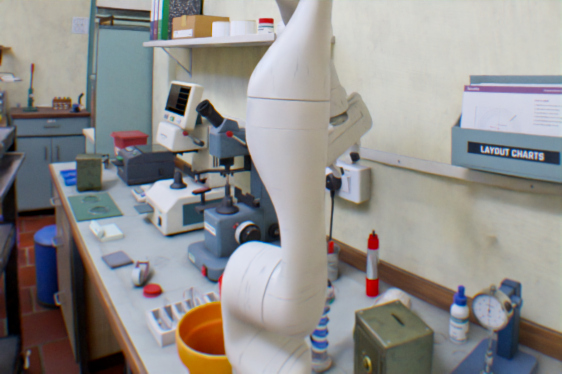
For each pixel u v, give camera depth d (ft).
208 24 4.743
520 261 2.067
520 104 2.096
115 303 2.350
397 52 3.014
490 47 2.433
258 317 1.169
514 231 2.131
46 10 10.748
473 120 2.290
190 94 3.854
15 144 4.267
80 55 11.220
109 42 6.530
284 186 1.254
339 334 2.147
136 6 26.782
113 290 2.505
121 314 2.235
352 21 3.421
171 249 3.247
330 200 3.383
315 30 1.394
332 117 2.614
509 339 1.747
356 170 3.007
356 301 2.513
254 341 1.248
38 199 8.796
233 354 1.194
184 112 3.817
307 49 1.368
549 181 1.996
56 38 10.840
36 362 4.158
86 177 4.554
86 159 4.589
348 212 3.200
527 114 2.048
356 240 3.090
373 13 3.245
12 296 4.033
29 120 8.976
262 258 1.300
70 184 4.701
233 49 4.961
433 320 2.242
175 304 2.294
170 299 2.468
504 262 2.139
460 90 2.564
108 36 6.531
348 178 3.044
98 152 6.155
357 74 3.311
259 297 1.183
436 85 2.714
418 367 1.544
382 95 3.080
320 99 1.364
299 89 1.330
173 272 2.848
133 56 6.764
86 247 3.117
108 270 2.775
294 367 1.187
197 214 3.691
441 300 2.368
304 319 1.159
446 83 2.654
